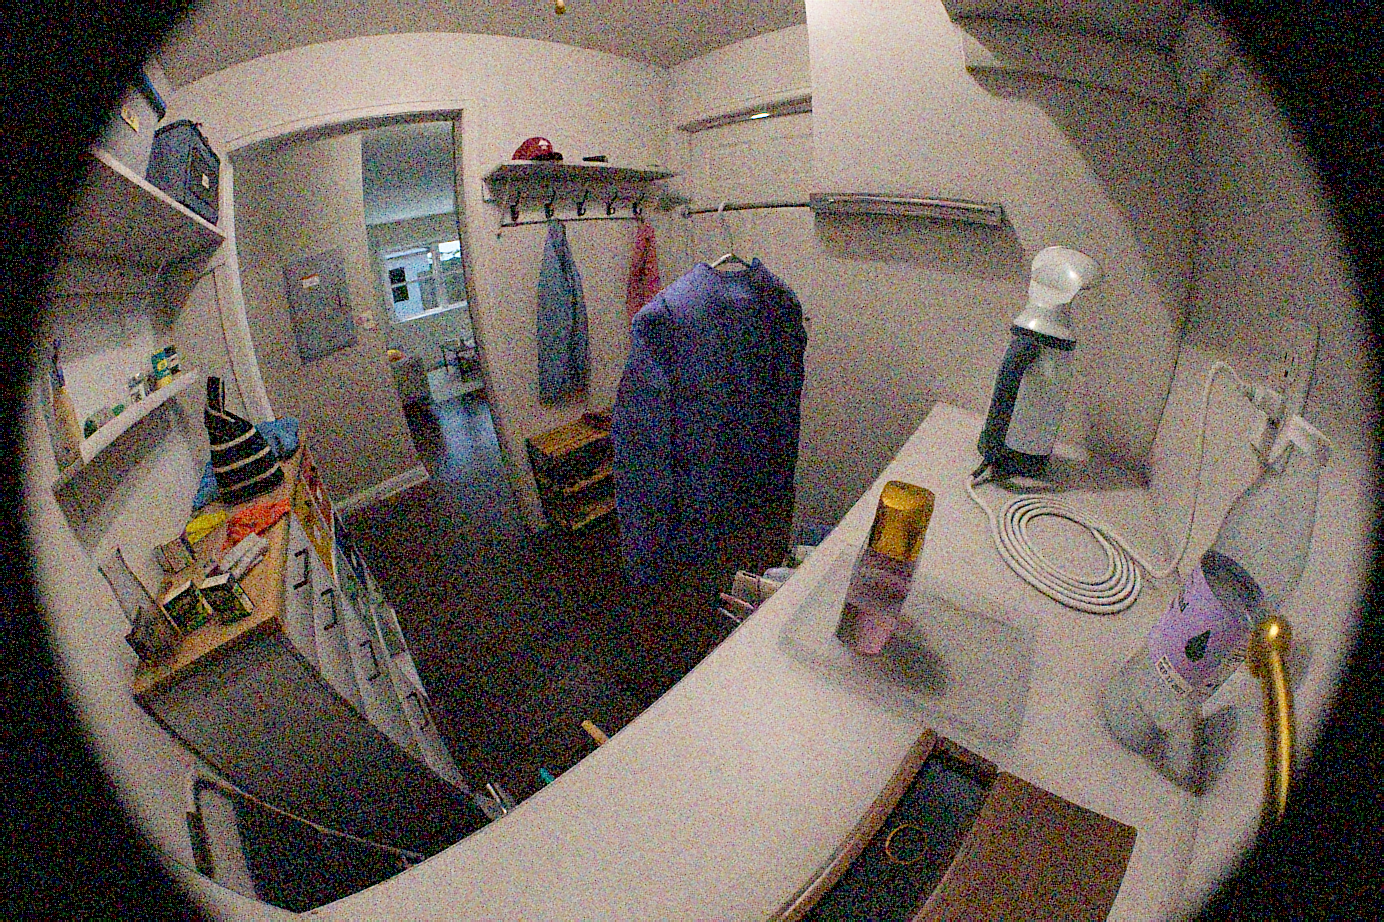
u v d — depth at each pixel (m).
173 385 0.419
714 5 0.948
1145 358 0.312
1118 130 0.209
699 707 0.186
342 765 0.448
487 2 0.689
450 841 0.660
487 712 1.099
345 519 2.037
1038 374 0.319
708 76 1.455
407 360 3.456
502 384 1.632
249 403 0.820
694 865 0.111
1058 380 0.310
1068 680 0.158
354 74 0.642
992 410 0.330
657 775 0.152
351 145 1.343
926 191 0.448
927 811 0.114
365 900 0.057
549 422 1.889
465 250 1.367
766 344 0.847
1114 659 0.156
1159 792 0.063
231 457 0.553
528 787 0.881
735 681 0.200
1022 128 0.308
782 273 1.845
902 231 0.500
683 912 0.091
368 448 2.122
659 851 0.117
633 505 0.712
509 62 1.047
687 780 0.150
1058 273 0.310
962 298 0.481
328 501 1.105
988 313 0.462
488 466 2.650
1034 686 0.163
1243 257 0.101
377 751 0.518
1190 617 0.085
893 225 0.505
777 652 0.216
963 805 0.111
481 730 1.033
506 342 1.592
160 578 0.299
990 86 0.304
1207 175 0.122
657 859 0.114
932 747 0.138
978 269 0.448
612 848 0.117
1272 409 0.079
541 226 1.512
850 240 0.562
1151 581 0.199
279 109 0.496
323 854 0.269
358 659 0.655
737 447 0.887
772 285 0.798
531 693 1.192
